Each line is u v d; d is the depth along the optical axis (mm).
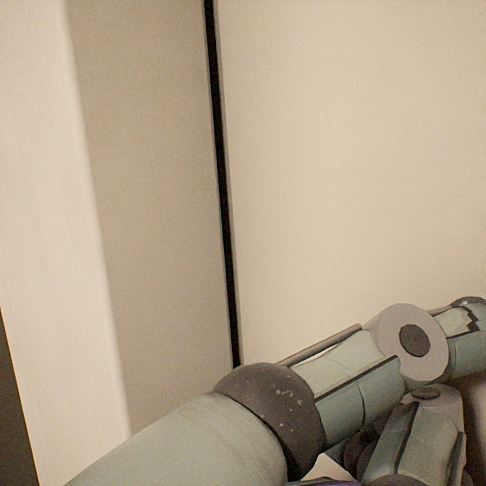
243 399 102
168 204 190
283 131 182
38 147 185
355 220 170
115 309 184
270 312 210
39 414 260
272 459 94
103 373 195
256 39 180
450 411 132
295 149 180
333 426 107
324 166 173
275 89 179
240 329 226
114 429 202
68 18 156
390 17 145
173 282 198
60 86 163
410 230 158
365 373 113
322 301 189
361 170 164
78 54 159
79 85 161
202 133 194
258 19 177
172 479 85
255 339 221
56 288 206
